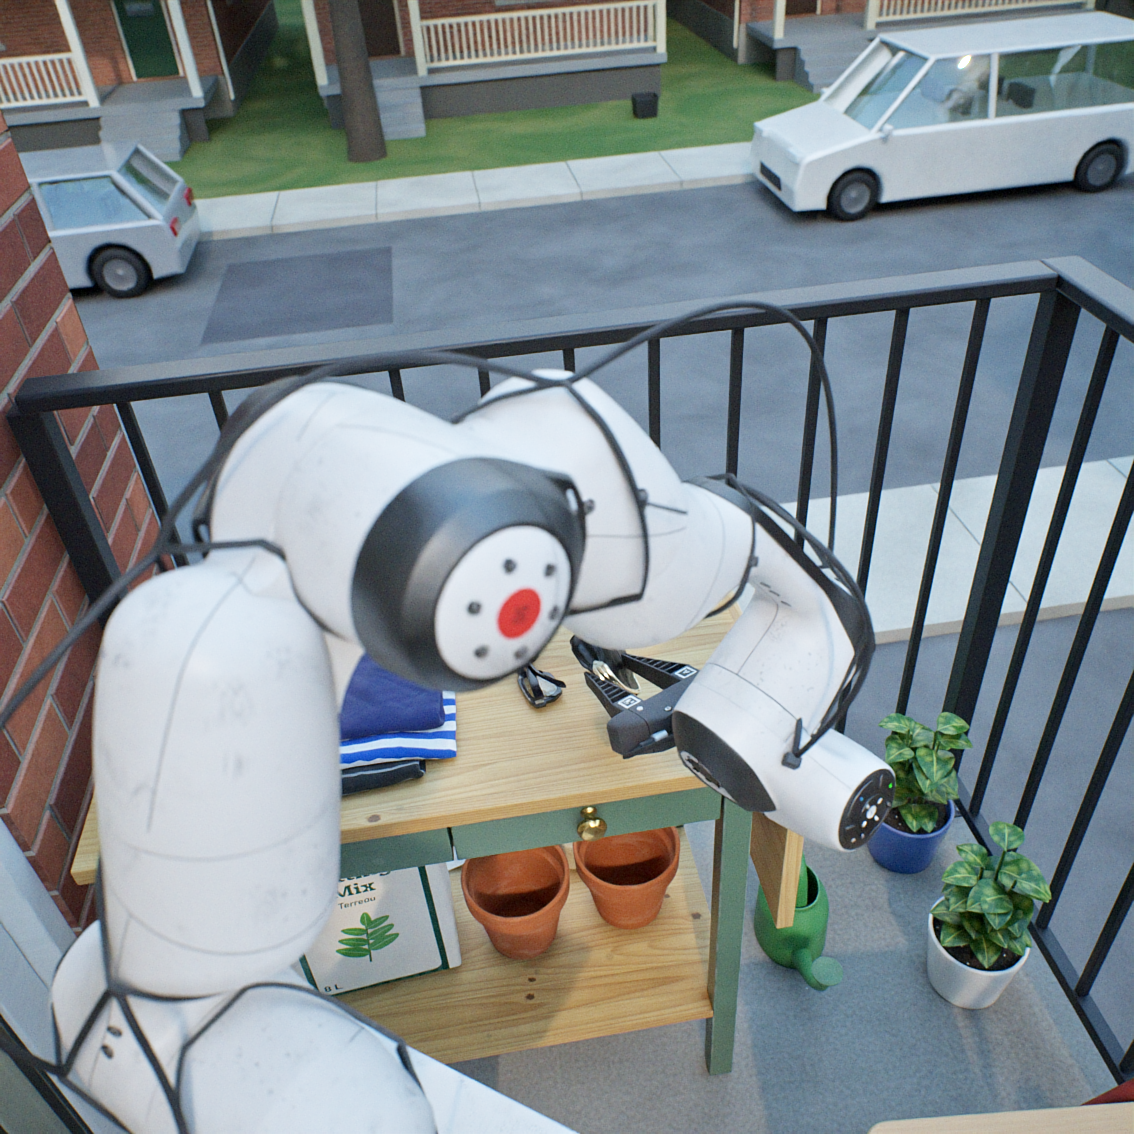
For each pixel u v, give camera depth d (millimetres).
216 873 433
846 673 749
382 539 391
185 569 444
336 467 423
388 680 1167
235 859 433
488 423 499
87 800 1292
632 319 1233
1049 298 1311
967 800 1802
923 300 1260
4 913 1124
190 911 440
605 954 1506
